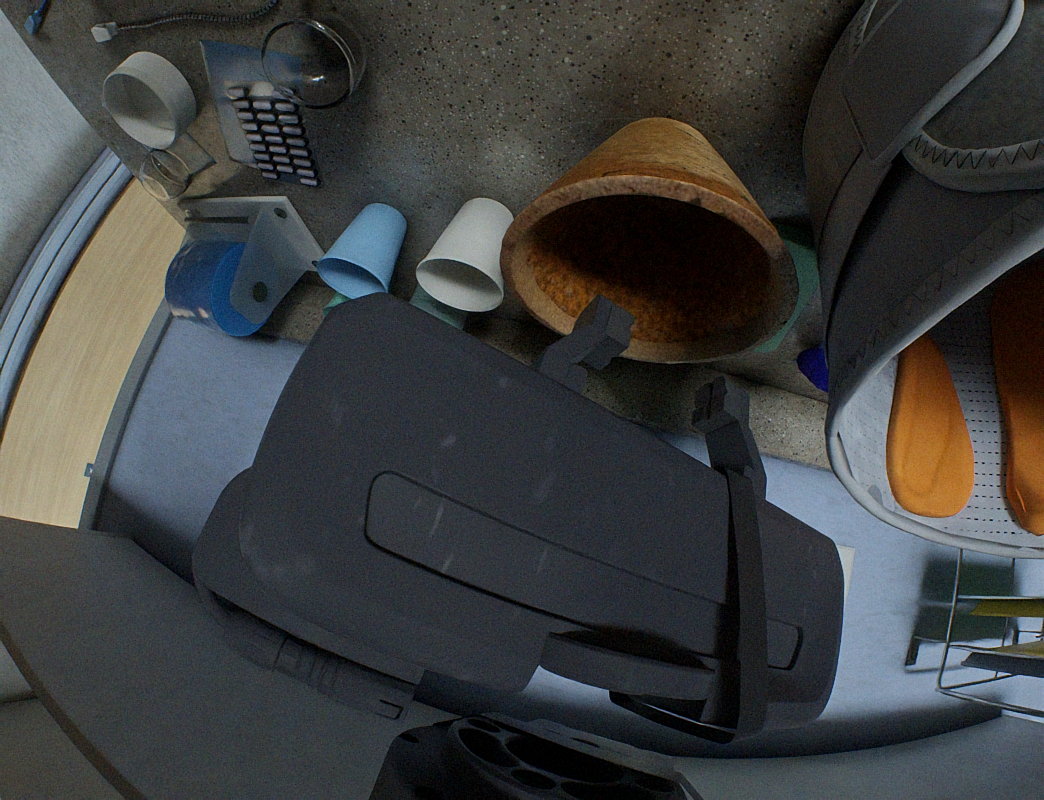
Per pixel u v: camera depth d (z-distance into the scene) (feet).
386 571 0.231
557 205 0.501
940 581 1.217
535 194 0.965
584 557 0.292
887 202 0.287
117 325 3.708
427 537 0.256
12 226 2.111
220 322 1.217
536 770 0.225
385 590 0.226
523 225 0.558
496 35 0.564
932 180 0.207
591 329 0.404
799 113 0.522
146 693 0.578
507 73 0.644
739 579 0.308
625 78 0.595
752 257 0.609
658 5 0.436
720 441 0.473
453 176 0.965
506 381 0.310
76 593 0.737
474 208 0.998
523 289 0.740
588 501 0.301
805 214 0.731
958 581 1.021
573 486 0.300
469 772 0.212
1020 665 0.547
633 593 0.296
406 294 1.664
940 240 0.209
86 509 1.465
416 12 0.529
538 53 0.587
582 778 0.278
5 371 2.217
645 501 0.320
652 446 0.343
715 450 0.481
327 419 0.250
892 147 0.237
